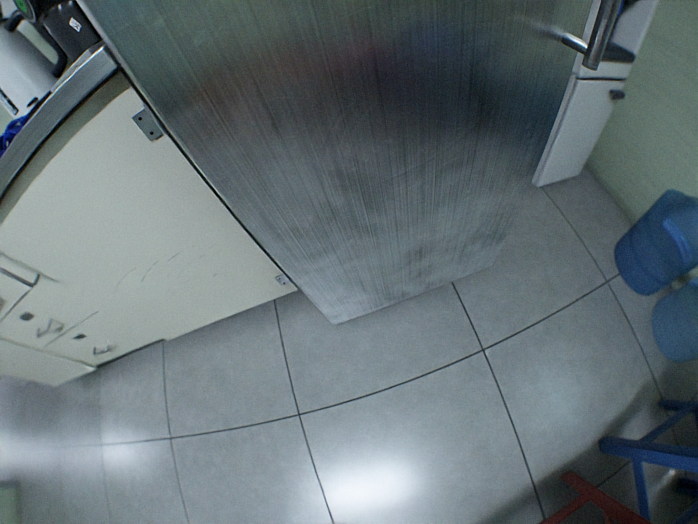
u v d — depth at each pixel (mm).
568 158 817
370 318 849
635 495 414
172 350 915
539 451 578
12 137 177
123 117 239
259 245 602
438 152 348
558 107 305
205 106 196
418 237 530
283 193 333
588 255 799
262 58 179
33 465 709
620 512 270
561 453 557
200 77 170
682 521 242
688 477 361
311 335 856
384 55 209
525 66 238
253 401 786
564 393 633
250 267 653
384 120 282
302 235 418
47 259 333
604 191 904
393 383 752
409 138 315
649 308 657
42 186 231
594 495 367
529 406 644
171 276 565
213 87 184
